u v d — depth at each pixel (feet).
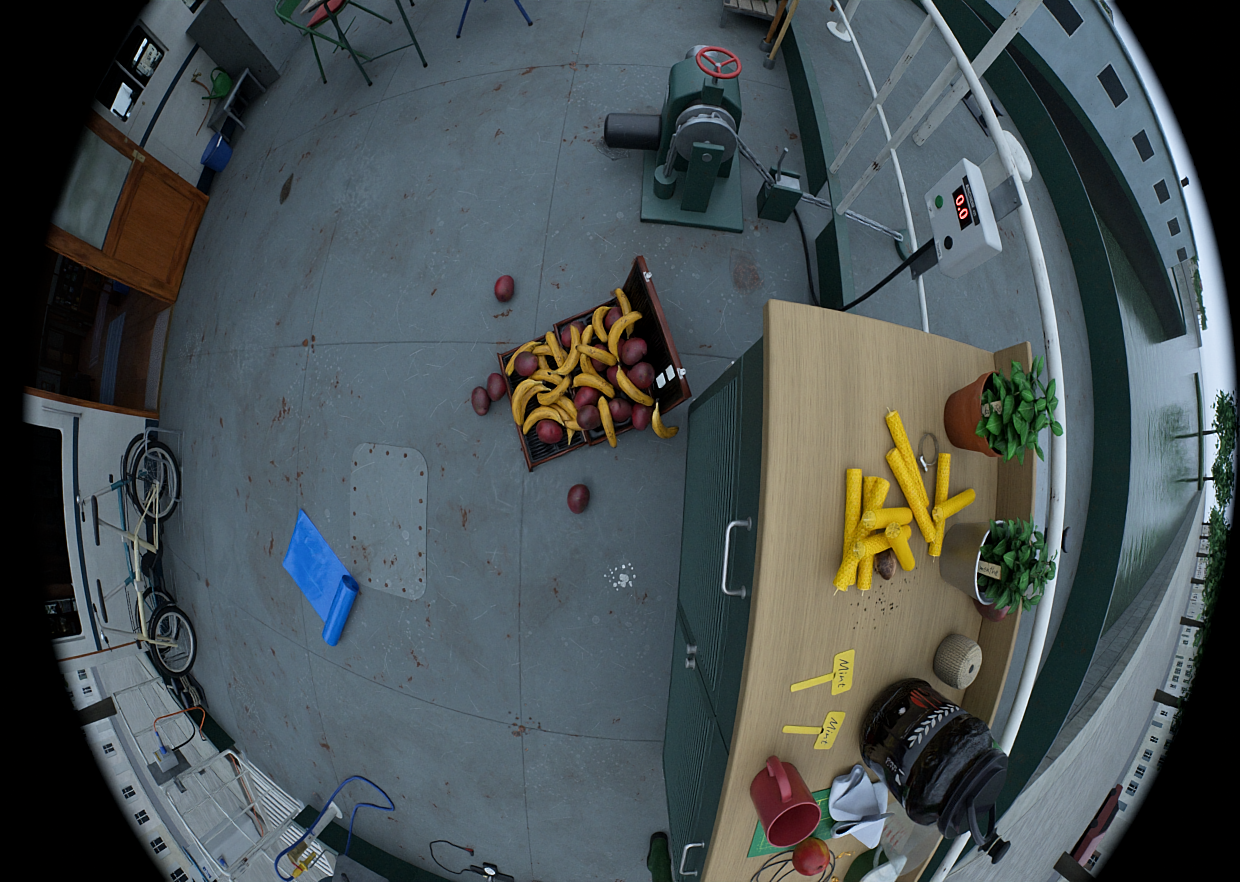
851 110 4.677
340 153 4.635
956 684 1.229
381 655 4.083
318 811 3.753
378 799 3.866
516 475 4.261
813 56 4.770
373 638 4.100
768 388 1.563
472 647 4.113
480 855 3.824
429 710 4.035
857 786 1.367
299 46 5.076
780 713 1.445
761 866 1.360
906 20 5.044
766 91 4.662
